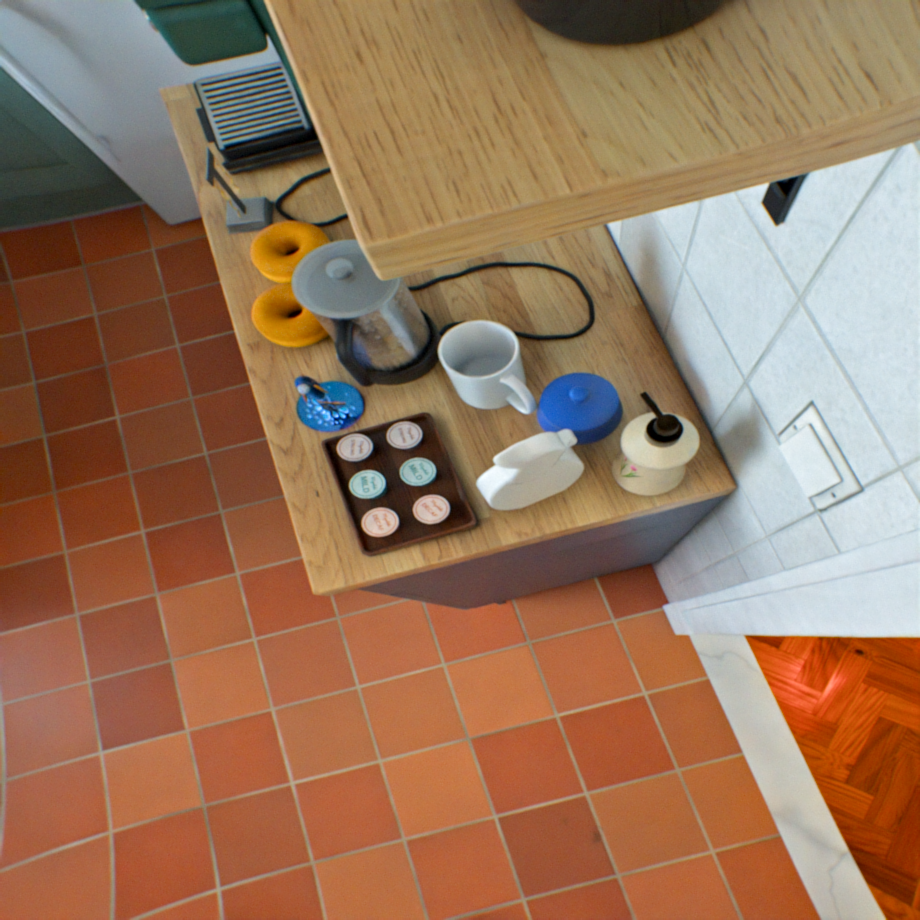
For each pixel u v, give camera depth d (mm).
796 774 1444
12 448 1805
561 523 721
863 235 356
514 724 1515
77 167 1783
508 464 598
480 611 1591
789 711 1481
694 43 212
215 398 1803
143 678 1605
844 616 560
